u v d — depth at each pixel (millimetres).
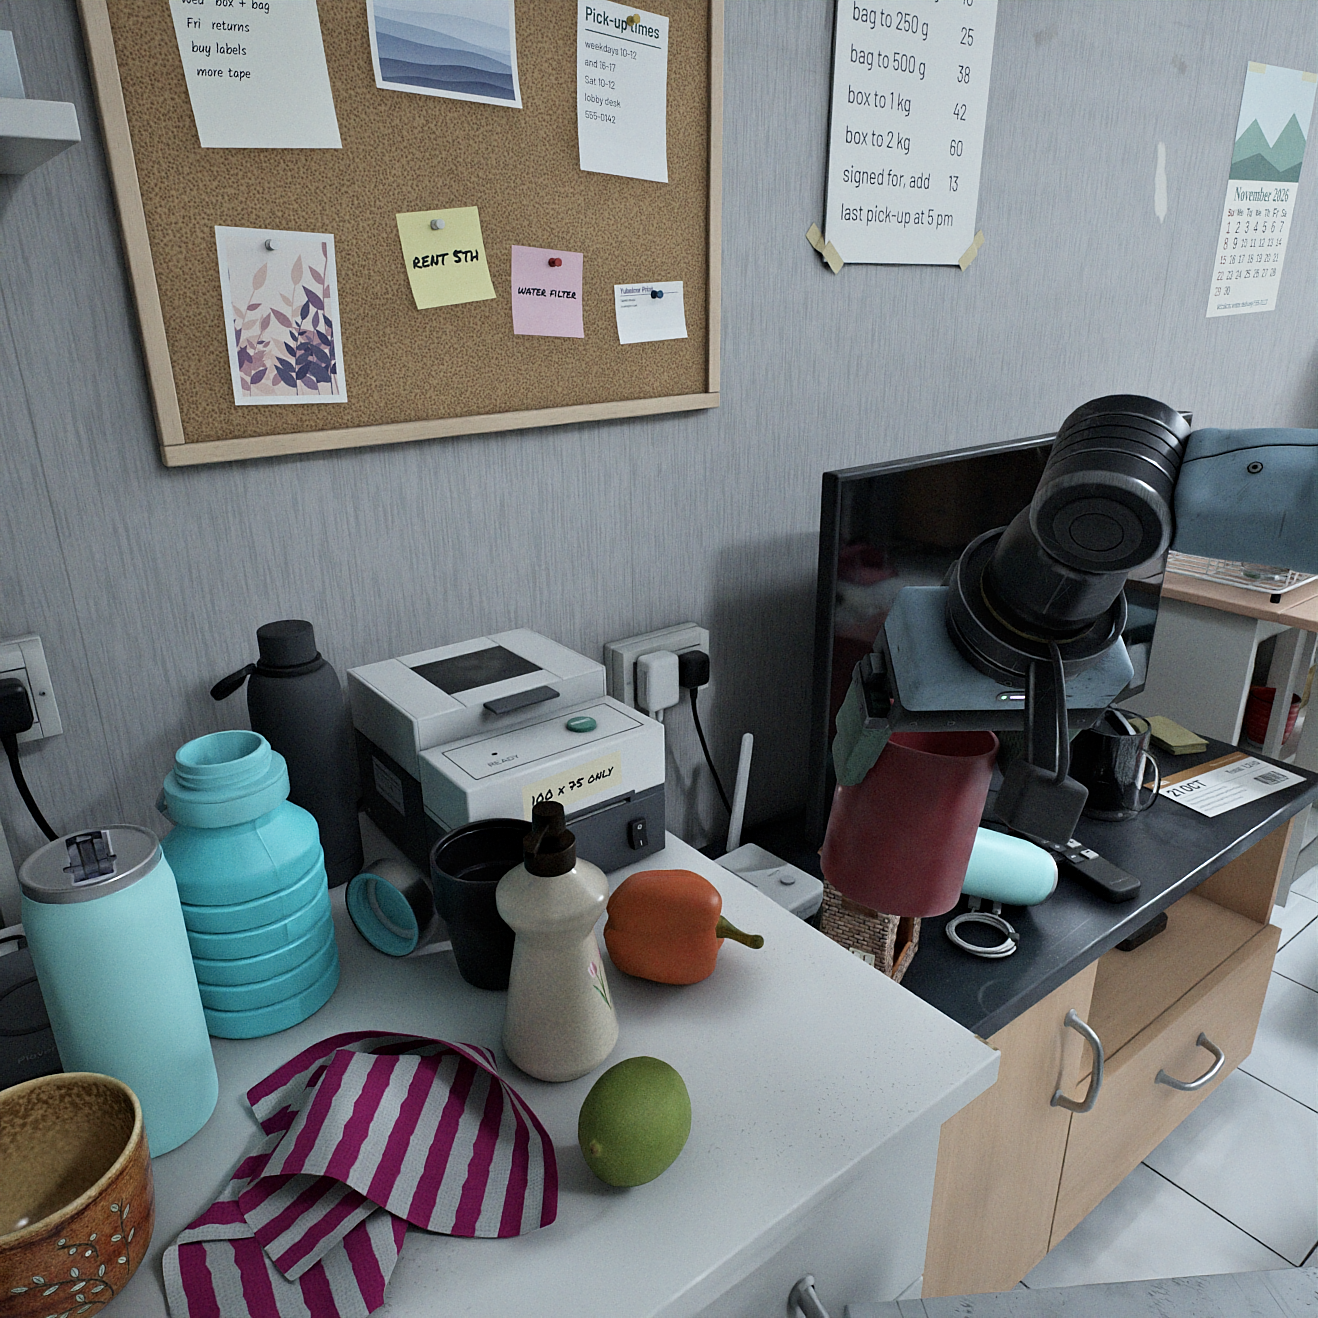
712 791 1268
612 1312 476
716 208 1006
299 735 755
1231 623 1572
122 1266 470
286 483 838
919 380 1292
